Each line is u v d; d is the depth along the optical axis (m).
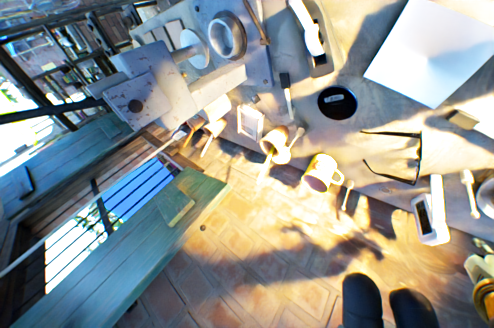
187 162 0.872
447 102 0.251
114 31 2.513
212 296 0.410
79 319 0.279
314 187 0.517
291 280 0.405
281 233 0.507
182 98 0.331
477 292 0.157
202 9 0.427
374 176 0.452
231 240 0.519
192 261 0.489
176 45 0.617
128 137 1.169
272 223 0.538
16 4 4.202
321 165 0.484
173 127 0.331
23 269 0.582
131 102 0.247
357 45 0.288
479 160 0.264
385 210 0.489
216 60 0.527
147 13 2.023
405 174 0.387
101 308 0.285
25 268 0.587
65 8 1.117
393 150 0.369
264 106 0.553
